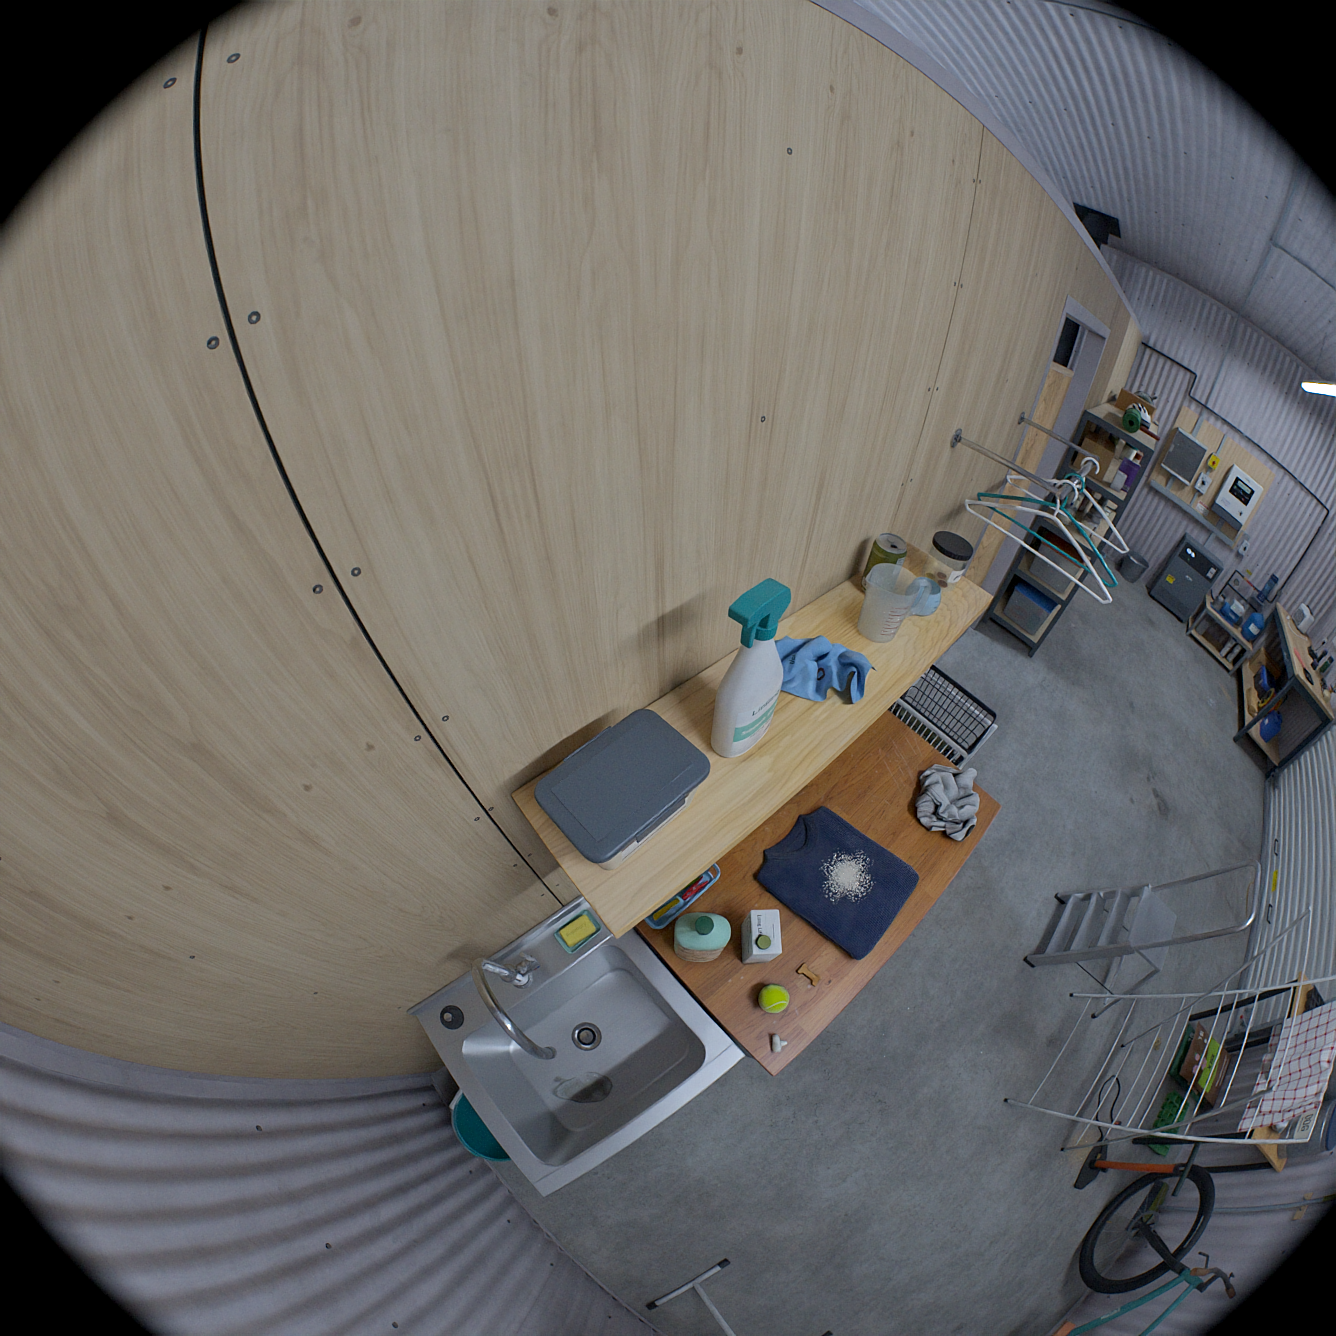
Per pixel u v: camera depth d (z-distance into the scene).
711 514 0.543
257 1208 0.314
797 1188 1.167
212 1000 0.412
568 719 0.616
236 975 0.430
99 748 0.200
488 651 0.455
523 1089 0.948
